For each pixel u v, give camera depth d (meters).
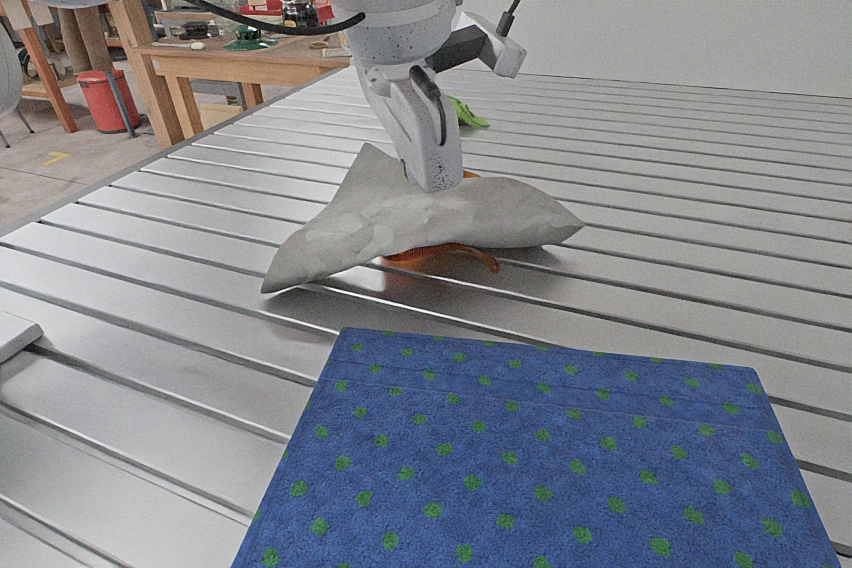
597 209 0.603
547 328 0.433
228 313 0.462
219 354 0.429
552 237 0.510
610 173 0.685
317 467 0.324
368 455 0.331
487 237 0.477
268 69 1.785
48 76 3.323
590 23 1.019
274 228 0.588
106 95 3.351
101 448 0.354
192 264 0.531
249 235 0.577
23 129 3.649
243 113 0.959
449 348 0.410
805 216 0.584
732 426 0.340
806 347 0.405
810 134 0.782
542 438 0.337
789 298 0.456
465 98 0.993
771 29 0.913
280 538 0.287
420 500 0.304
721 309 0.446
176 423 0.361
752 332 0.421
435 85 0.367
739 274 0.490
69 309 0.493
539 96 0.989
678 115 0.870
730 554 0.273
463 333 0.431
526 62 1.110
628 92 0.988
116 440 0.351
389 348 0.413
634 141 0.777
